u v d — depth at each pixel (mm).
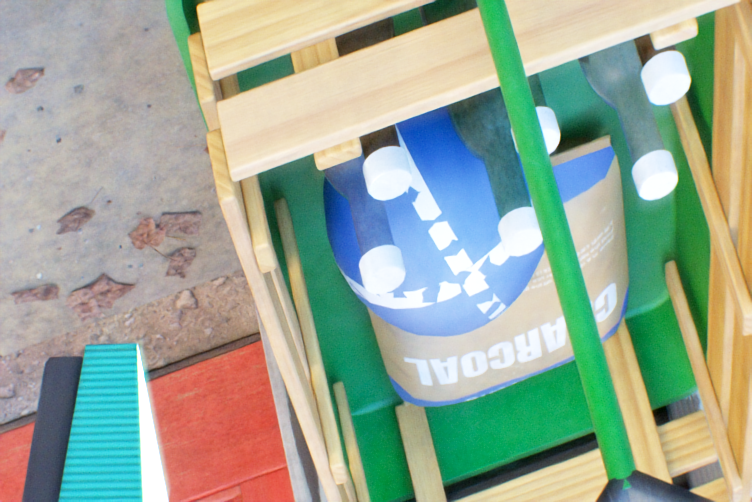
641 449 2004
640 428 2014
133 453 79
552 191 1148
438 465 2058
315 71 1260
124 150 2029
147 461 81
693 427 2018
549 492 2014
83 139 1994
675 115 1695
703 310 1947
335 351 1978
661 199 1921
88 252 2156
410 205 1510
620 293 1915
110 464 78
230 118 1256
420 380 1912
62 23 1843
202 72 1306
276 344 1422
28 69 1882
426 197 1507
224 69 1275
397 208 1514
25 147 1977
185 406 2355
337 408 1982
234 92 1360
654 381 2058
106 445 79
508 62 1182
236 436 2328
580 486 2011
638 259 2003
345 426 1971
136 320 2292
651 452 2001
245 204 1322
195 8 1430
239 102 1260
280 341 1420
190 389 2364
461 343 1845
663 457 1997
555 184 1153
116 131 2000
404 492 2053
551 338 1887
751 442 1808
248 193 1325
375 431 2082
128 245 2168
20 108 1925
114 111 1973
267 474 2302
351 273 1569
